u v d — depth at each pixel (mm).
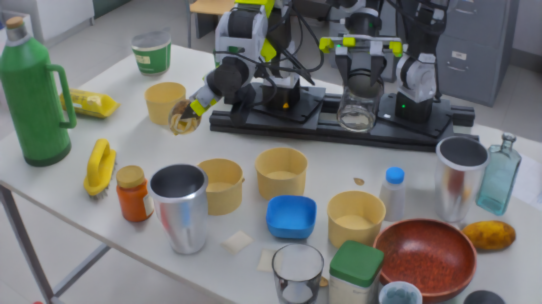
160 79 1665
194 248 1071
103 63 3439
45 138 1283
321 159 1323
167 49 1650
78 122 1485
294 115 1379
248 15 1041
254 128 1407
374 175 1269
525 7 3074
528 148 1337
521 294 959
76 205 1204
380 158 1320
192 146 1378
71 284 1768
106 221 1161
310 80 1193
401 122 1344
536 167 1271
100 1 4011
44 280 1638
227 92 1033
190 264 1060
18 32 1154
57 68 1205
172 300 1915
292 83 1361
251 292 1002
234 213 1178
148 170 1304
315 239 1109
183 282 1042
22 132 1264
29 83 1191
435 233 1062
